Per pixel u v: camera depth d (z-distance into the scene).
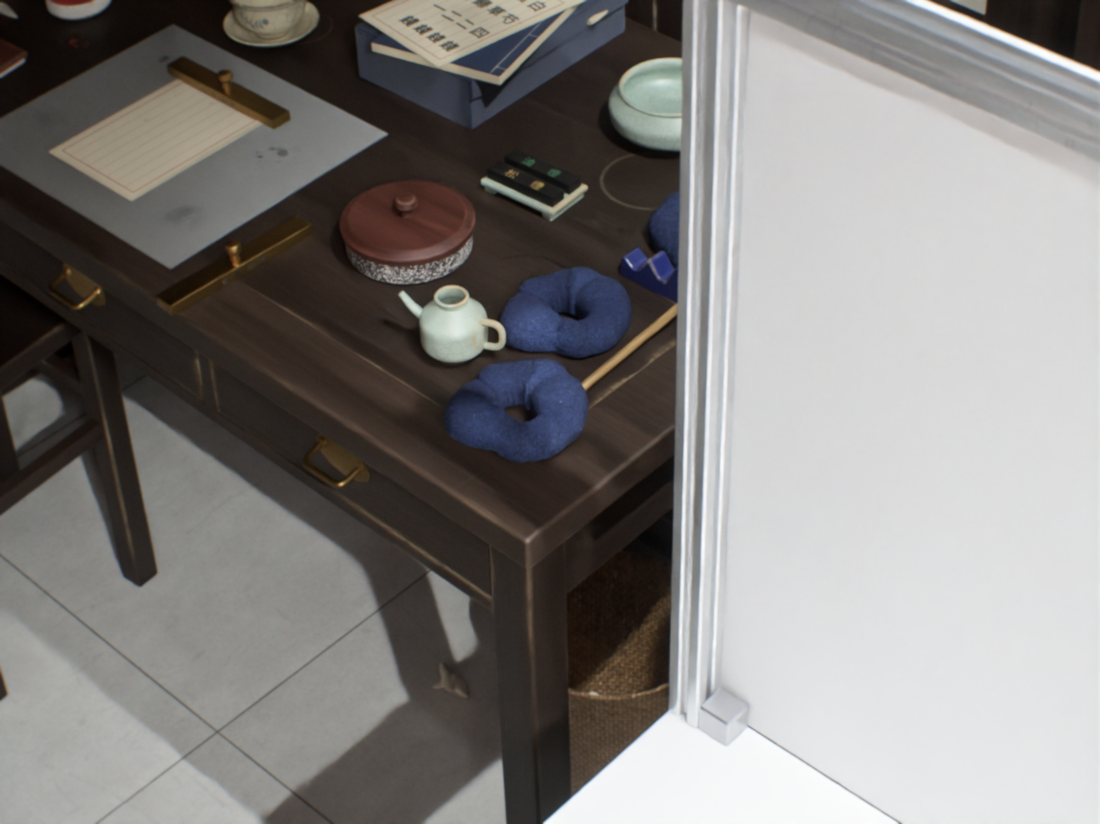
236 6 2.235
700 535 1.539
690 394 1.470
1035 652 1.396
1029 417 1.291
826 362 1.396
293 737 2.589
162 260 1.989
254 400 1.984
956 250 1.264
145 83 2.225
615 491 1.774
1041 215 1.204
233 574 2.803
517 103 2.184
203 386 2.044
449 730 2.595
